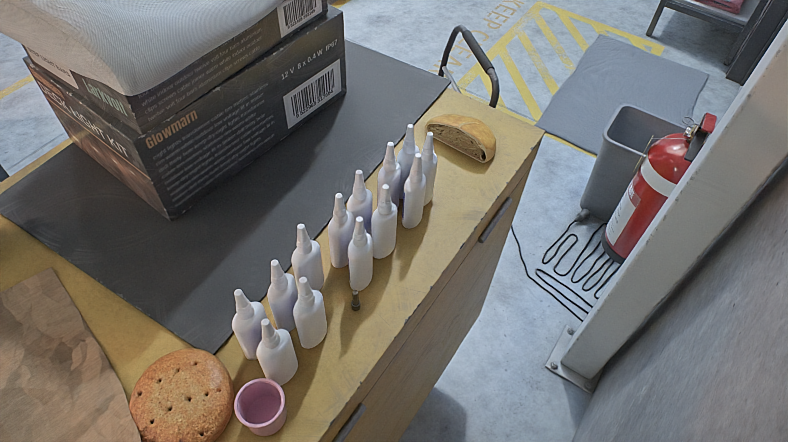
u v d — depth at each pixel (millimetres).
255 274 655
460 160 799
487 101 2257
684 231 967
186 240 683
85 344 592
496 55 2470
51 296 626
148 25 517
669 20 2741
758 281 690
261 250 678
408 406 1009
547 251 1772
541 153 2072
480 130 787
